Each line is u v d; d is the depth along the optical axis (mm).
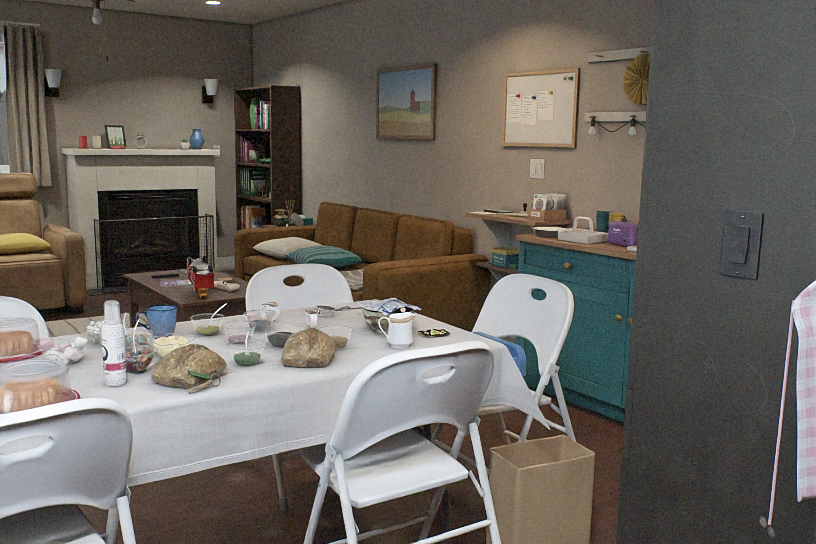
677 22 1390
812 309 1100
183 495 2951
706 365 1402
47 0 6418
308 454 2261
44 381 1811
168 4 6502
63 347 2095
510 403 2435
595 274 3790
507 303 3087
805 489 1129
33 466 1507
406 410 1999
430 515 2462
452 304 4816
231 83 7578
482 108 4973
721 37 1323
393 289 4533
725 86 1325
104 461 1643
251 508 2859
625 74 4010
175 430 1849
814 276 1230
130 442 1670
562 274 3957
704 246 1385
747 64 1290
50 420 1484
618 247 3756
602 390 3807
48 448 1507
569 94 4355
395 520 2790
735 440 1368
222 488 3016
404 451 2332
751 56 1283
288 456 2906
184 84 7310
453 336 2479
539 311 2956
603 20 4130
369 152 6095
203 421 1884
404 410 1996
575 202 4401
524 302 3030
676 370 1456
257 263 5762
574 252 3878
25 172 6552
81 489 1638
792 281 1259
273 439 2007
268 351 2267
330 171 6615
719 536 1411
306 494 2979
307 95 6827
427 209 5543
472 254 4987
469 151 5113
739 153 1315
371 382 1906
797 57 1221
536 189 4643
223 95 7549
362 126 6145
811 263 1232
